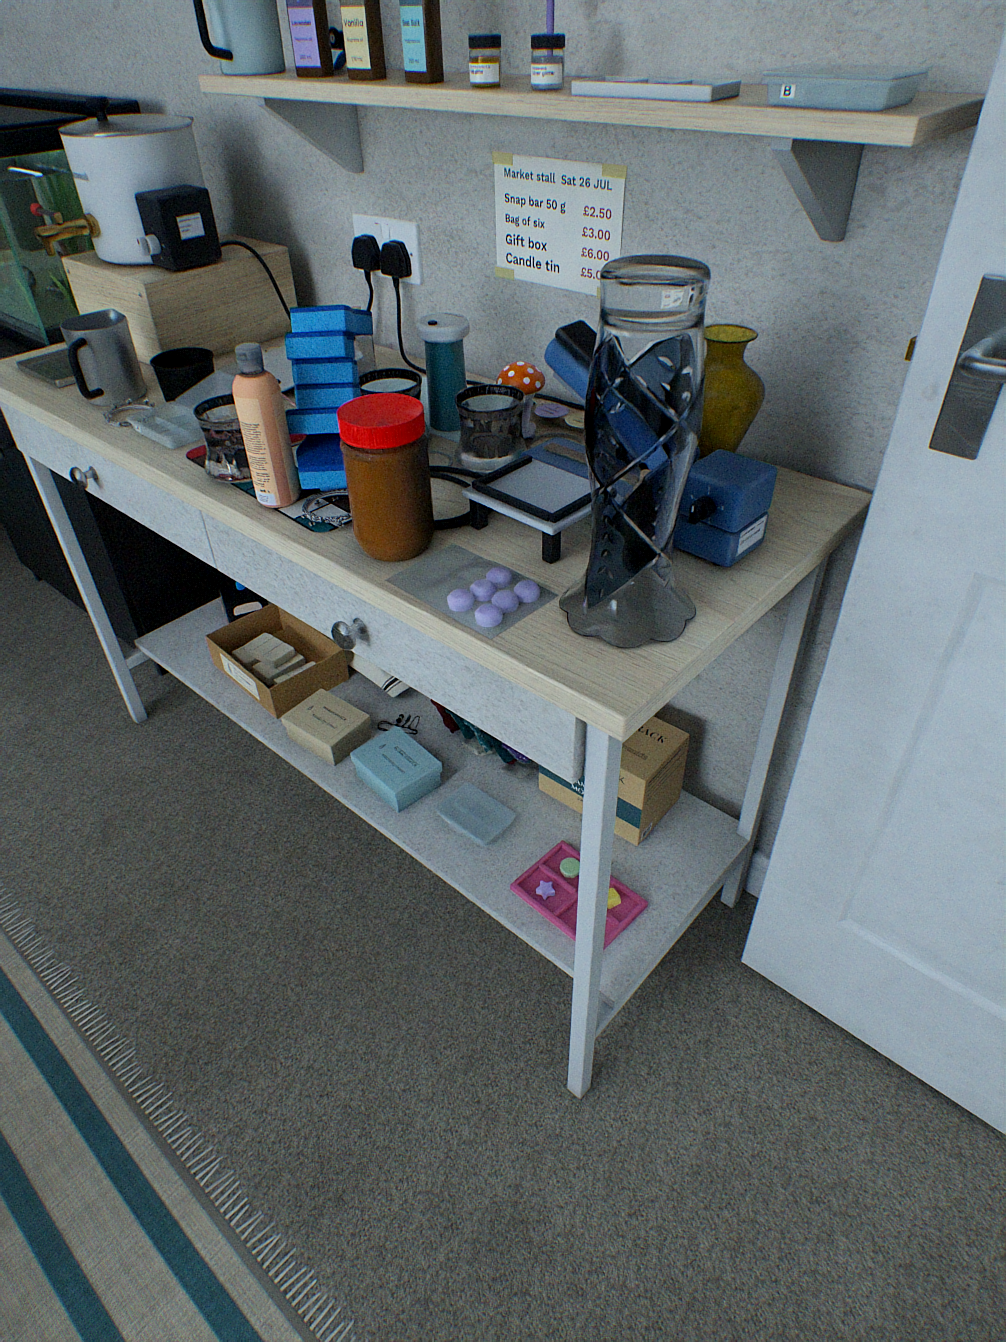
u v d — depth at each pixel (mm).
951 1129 1169
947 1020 1120
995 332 691
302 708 1528
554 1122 1190
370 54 988
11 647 2097
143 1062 1272
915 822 1000
